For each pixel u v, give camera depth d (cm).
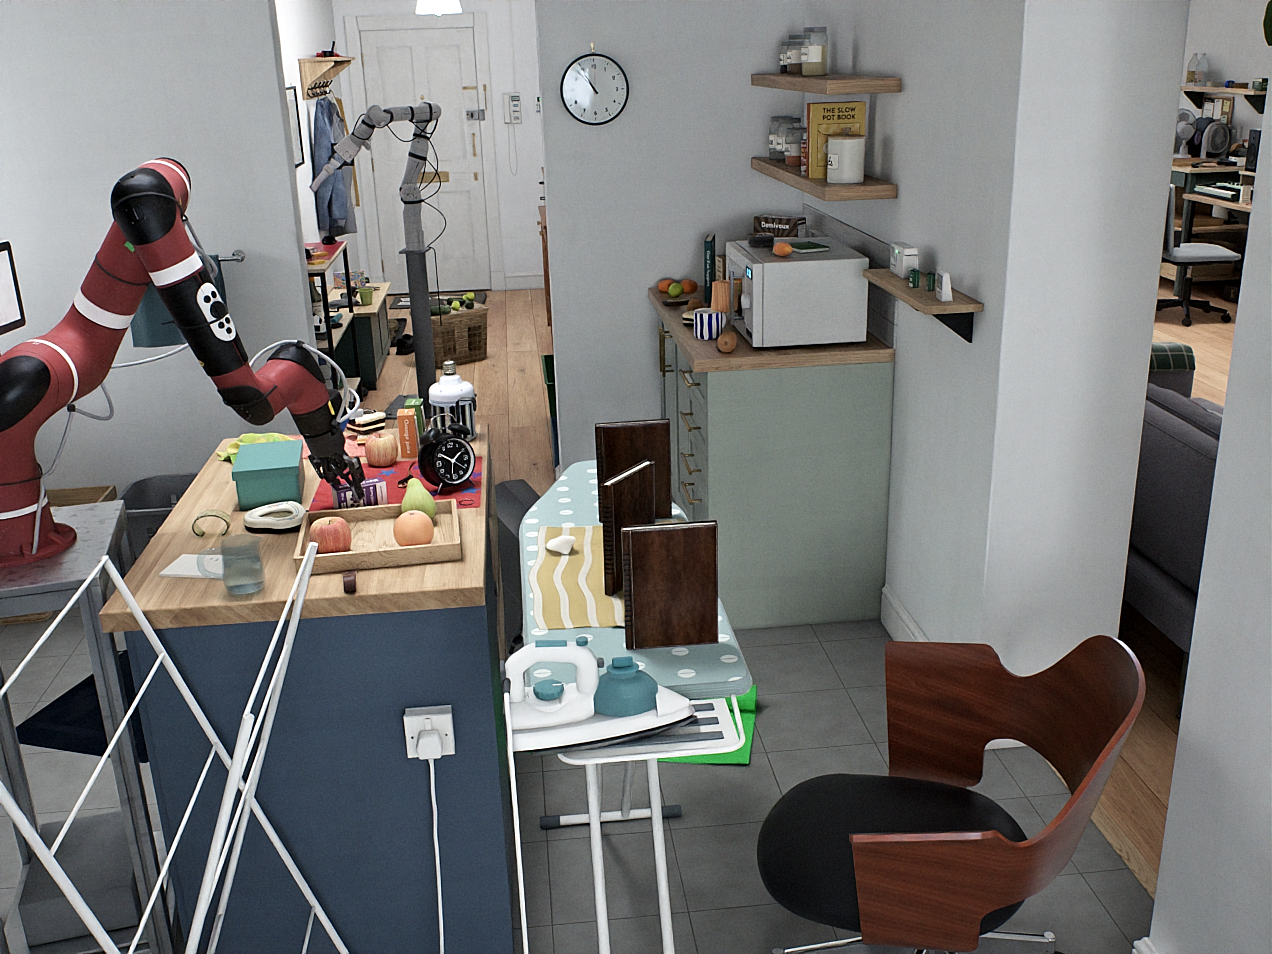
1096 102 269.3
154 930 237.2
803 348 370.1
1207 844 209.7
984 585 307.0
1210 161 849.0
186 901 230.5
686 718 175.6
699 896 269.4
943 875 188.1
